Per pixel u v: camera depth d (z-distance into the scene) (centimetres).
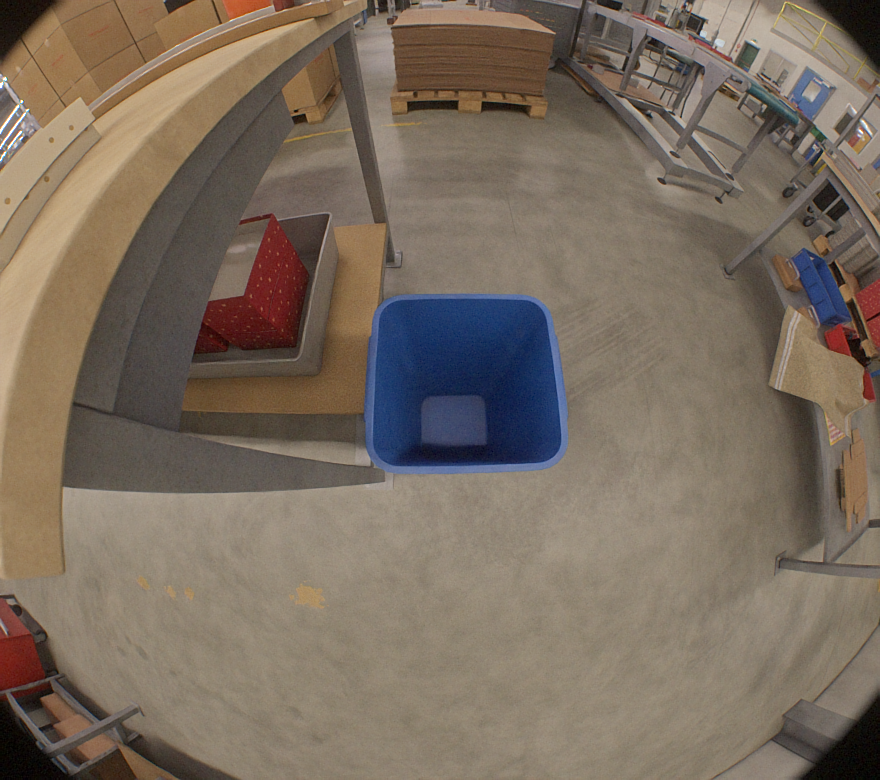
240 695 61.6
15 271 5.6
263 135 27.8
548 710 61.8
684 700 54.8
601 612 73.5
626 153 143.2
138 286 11.7
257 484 24.3
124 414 14.9
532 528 83.5
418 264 111.9
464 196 124.2
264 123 27.1
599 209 123.1
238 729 54.7
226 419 94.7
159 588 73.7
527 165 133.0
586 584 77.0
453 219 119.4
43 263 5.2
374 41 245.8
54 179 7.7
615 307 105.9
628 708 58.1
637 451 89.4
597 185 129.4
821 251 125.4
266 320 62.9
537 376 52.8
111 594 69.4
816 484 77.9
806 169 211.7
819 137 175.0
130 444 11.4
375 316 48.9
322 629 73.7
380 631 74.0
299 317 79.6
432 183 127.5
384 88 172.7
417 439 86.3
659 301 107.1
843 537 47.3
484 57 117.4
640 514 83.0
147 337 17.2
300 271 78.4
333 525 84.6
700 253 117.0
